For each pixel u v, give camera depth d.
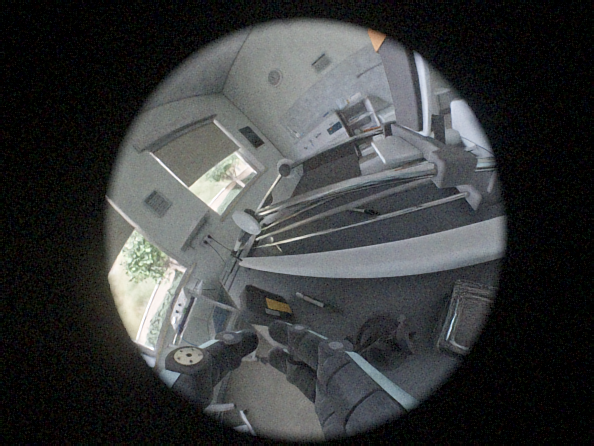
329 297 0.197
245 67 0.915
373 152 1.512
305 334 0.071
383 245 0.137
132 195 0.437
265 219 0.645
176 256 0.872
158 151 0.649
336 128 1.339
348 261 0.161
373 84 0.905
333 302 0.185
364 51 0.544
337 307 0.175
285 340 0.074
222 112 1.327
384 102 1.061
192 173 1.039
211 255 1.101
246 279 0.488
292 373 0.055
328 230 0.251
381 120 1.119
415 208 0.135
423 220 0.146
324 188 0.121
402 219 0.178
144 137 0.429
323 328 0.165
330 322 0.165
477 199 0.058
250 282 0.443
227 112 1.409
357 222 0.207
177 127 0.751
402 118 0.094
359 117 1.303
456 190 0.109
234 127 1.530
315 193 0.128
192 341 0.640
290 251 0.374
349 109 1.349
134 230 0.471
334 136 1.446
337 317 0.163
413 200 0.177
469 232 0.057
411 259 0.100
